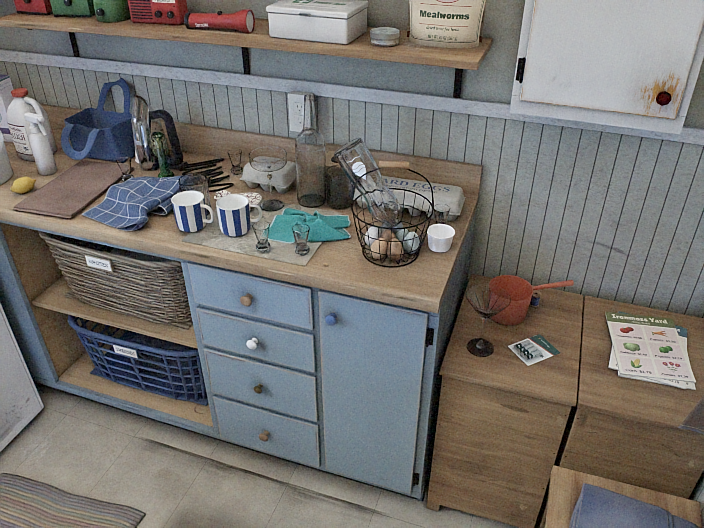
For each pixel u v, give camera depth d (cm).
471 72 164.6
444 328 161.9
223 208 164.1
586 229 177.4
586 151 165.2
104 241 167.7
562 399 150.4
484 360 161.8
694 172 158.5
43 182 190.7
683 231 168.0
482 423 167.1
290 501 198.8
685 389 152.7
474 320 175.4
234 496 200.3
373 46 150.6
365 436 179.0
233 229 160.4
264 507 196.9
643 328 170.4
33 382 220.5
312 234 160.0
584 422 154.9
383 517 194.0
